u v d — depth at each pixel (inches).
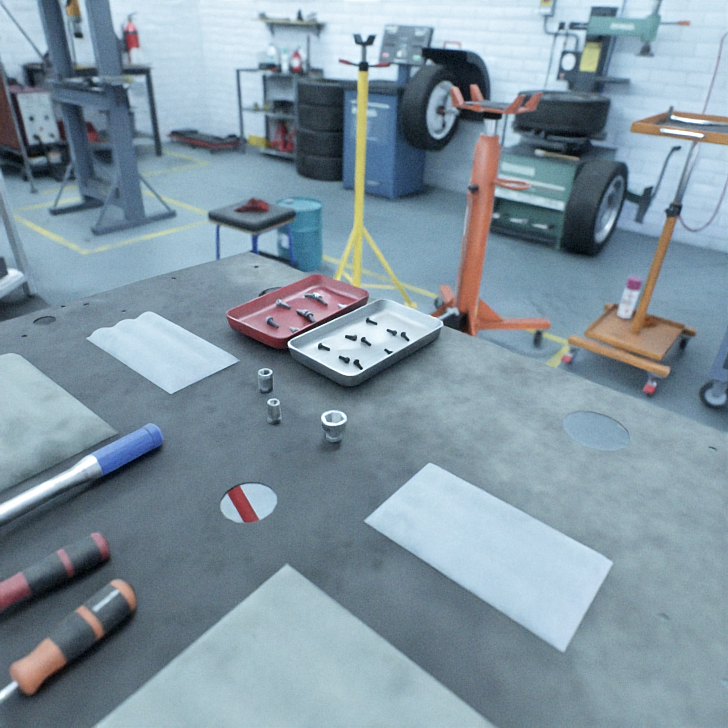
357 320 36.92
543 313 121.92
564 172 147.16
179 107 265.68
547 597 19.44
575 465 26.39
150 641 18.29
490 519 22.71
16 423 26.19
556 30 166.19
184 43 256.56
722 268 149.12
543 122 145.46
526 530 22.14
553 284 135.79
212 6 250.05
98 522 22.44
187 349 33.18
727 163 152.03
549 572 20.34
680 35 148.02
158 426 27.73
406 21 194.87
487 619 19.42
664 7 147.89
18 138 176.76
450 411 29.68
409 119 172.01
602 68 157.72
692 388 98.43
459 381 32.19
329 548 21.76
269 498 72.47
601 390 31.94
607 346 100.16
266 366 32.82
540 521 23.34
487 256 150.46
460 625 19.19
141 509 23.10
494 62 181.12
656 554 22.08
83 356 33.02
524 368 33.66
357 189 110.04
